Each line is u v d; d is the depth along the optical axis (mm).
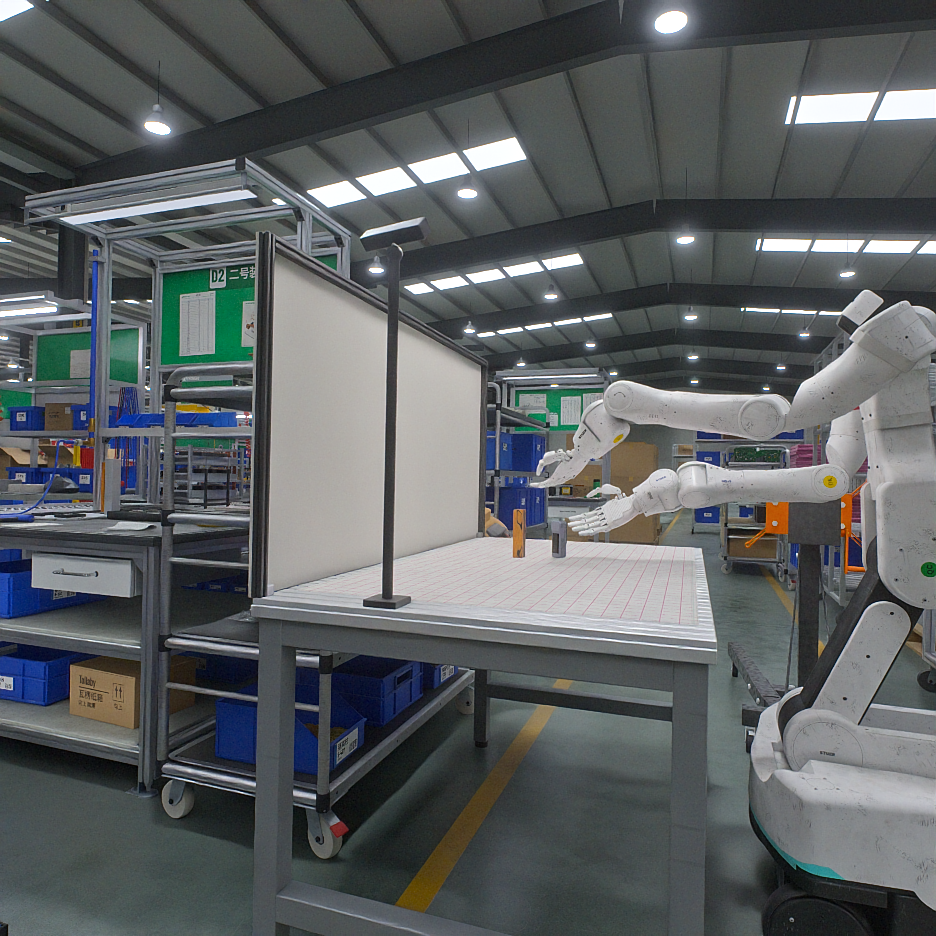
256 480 1105
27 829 1678
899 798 1154
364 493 1487
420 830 1710
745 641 3809
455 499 2066
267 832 1102
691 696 887
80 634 1944
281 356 1177
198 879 1486
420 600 1108
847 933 1161
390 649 1032
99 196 2433
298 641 1087
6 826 1690
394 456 1065
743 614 4584
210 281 3065
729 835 1716
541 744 2278
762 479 1569
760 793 1337
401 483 1677
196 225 2701
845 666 1332
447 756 2165
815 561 2444
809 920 1182
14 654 2450
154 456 3149
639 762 2149
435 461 1898
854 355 1172
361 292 1416
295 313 1217
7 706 2159
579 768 2095
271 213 2577
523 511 1725
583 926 1356
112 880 1477
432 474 1877
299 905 1080
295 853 1596
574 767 2102
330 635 1067
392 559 1064
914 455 1300
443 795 1900
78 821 1721
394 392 1063
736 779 2040
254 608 1103
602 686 2929
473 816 1785
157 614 1873
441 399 1935
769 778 1295
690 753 887
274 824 1098
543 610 1045
